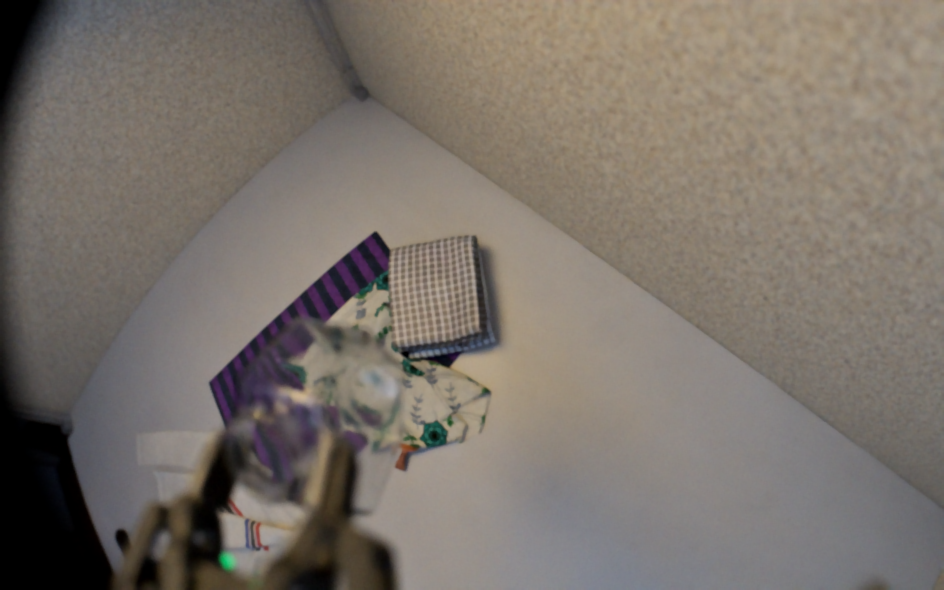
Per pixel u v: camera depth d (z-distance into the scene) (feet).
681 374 1.704
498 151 1.826
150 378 1.426
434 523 1.329
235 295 1.760
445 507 1.370
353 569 0.253
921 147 0.507
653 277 1.741
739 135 0.836
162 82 1.227
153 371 1.451
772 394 1.652
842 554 1.211
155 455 1.203
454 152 2.257
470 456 1.492
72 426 1.075
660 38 0.772
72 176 0.914
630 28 0.802
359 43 1.922
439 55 1.462
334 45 2.100
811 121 0.666
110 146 1.089
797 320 1.196
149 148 1.343
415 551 1.253
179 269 1.803
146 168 1.378
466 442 1.521
